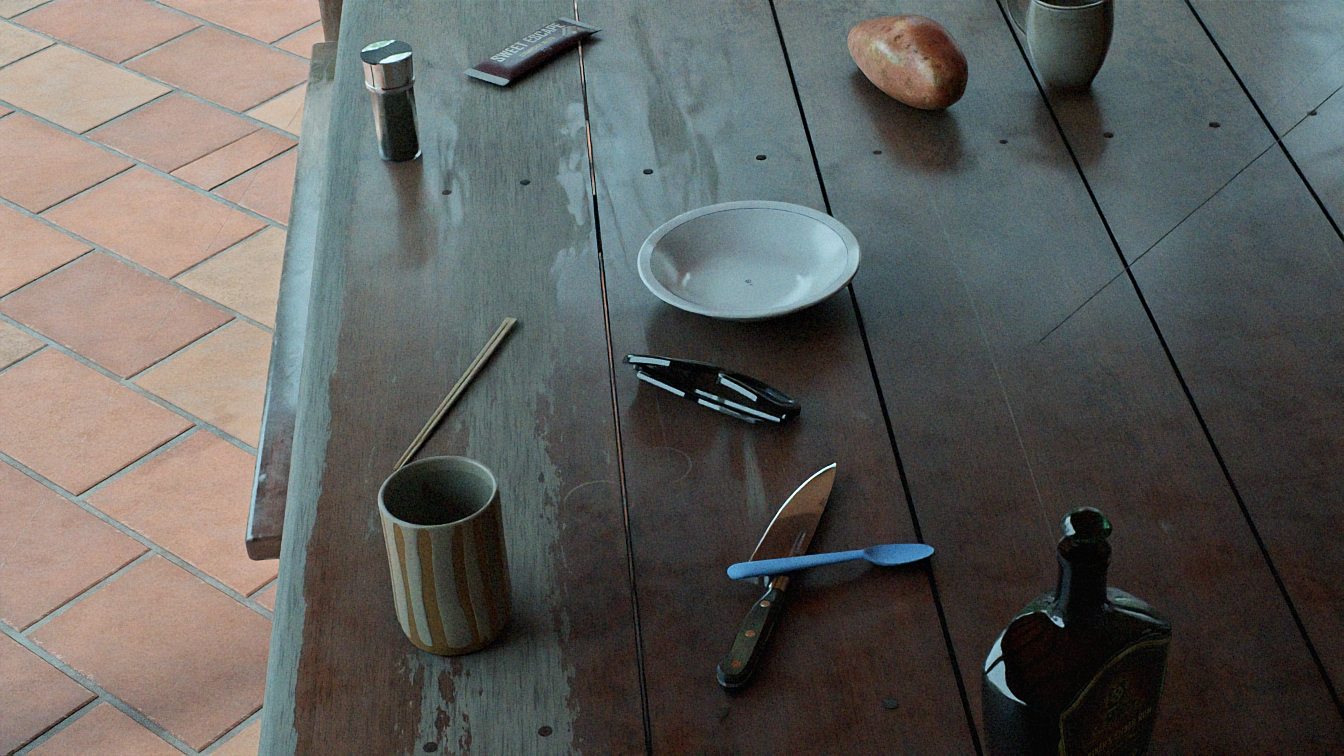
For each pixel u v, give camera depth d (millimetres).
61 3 4518
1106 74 2275
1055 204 2059
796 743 1482
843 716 1502
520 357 1893
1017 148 2153
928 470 1726
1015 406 1792
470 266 2024
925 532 1662
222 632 2830
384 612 1619
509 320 1933
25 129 4049
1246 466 1709
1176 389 1799
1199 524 1652
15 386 3334
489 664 1565
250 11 4432
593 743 1492
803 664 1548
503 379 1866
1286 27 2343
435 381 1869
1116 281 1941
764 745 1482
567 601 1618
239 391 3290
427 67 2376
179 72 4216
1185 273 1947
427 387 1862
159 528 3020
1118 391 1802
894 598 1602
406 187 2155
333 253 2057
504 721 1515
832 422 1789
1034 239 2008
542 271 2009
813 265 1966
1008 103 2233
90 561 2968
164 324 3459
